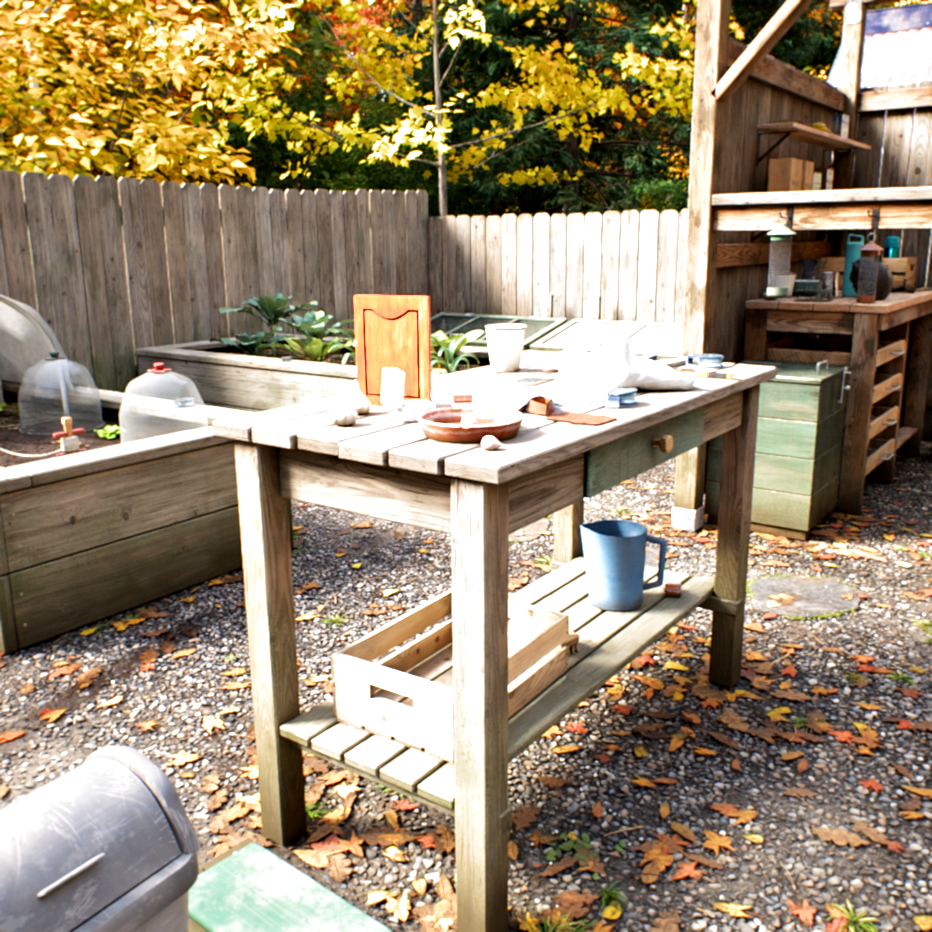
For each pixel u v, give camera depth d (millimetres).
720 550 2282
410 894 1612
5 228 4838
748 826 1793
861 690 2334
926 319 4584
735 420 2146
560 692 1794
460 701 1397
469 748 1405
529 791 1918
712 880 1649
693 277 3388
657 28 13686
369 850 1738
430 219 7628
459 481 1312
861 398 3670
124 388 5542
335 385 4584
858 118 4701
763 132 3880
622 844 1738
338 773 1979
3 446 3295
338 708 1687
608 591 2166
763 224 3228
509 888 1634
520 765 2017
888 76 6073
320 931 1435
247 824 1820
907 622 2746
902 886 1635
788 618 2768
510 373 2117
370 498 1479
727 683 2344
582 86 15253
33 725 2196
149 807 1108
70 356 5231
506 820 1459
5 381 4234
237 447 1586
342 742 1622
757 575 3125
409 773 1526
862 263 3616
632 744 2098
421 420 1422
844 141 4215
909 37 6206
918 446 4723
